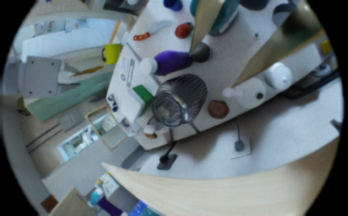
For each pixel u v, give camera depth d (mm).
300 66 166
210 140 526
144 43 455
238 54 290
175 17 327
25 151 558
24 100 535
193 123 567
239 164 263
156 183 53
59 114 1502
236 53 292
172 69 277
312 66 128
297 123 171
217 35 282
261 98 254
